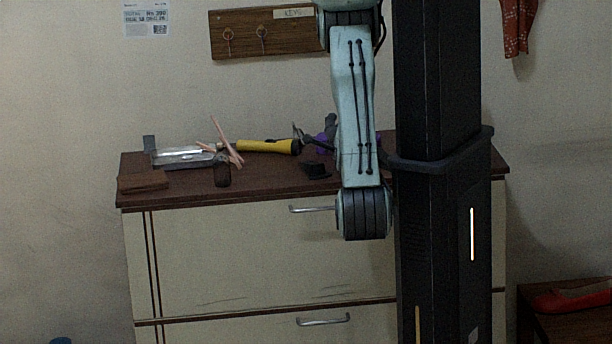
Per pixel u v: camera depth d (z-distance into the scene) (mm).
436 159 2408
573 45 3268
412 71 2358
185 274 2984
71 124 3198
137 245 2947
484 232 2600
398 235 2480
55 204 3265
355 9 2464
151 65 3169
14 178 3230
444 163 2394
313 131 3272
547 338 3174
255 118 3244
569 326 3217
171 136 3237
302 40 3171
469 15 2434
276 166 3063
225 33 3145
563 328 3209
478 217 2561
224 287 3006
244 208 2944
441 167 2382
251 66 3197
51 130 3198
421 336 2527
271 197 2941
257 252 2985
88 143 3220
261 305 3032
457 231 2481
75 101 3179
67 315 3374
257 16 3139
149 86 3186
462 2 2398
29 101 3167
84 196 3266
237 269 2994
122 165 3129
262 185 2948
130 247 2947
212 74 3193
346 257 3013
